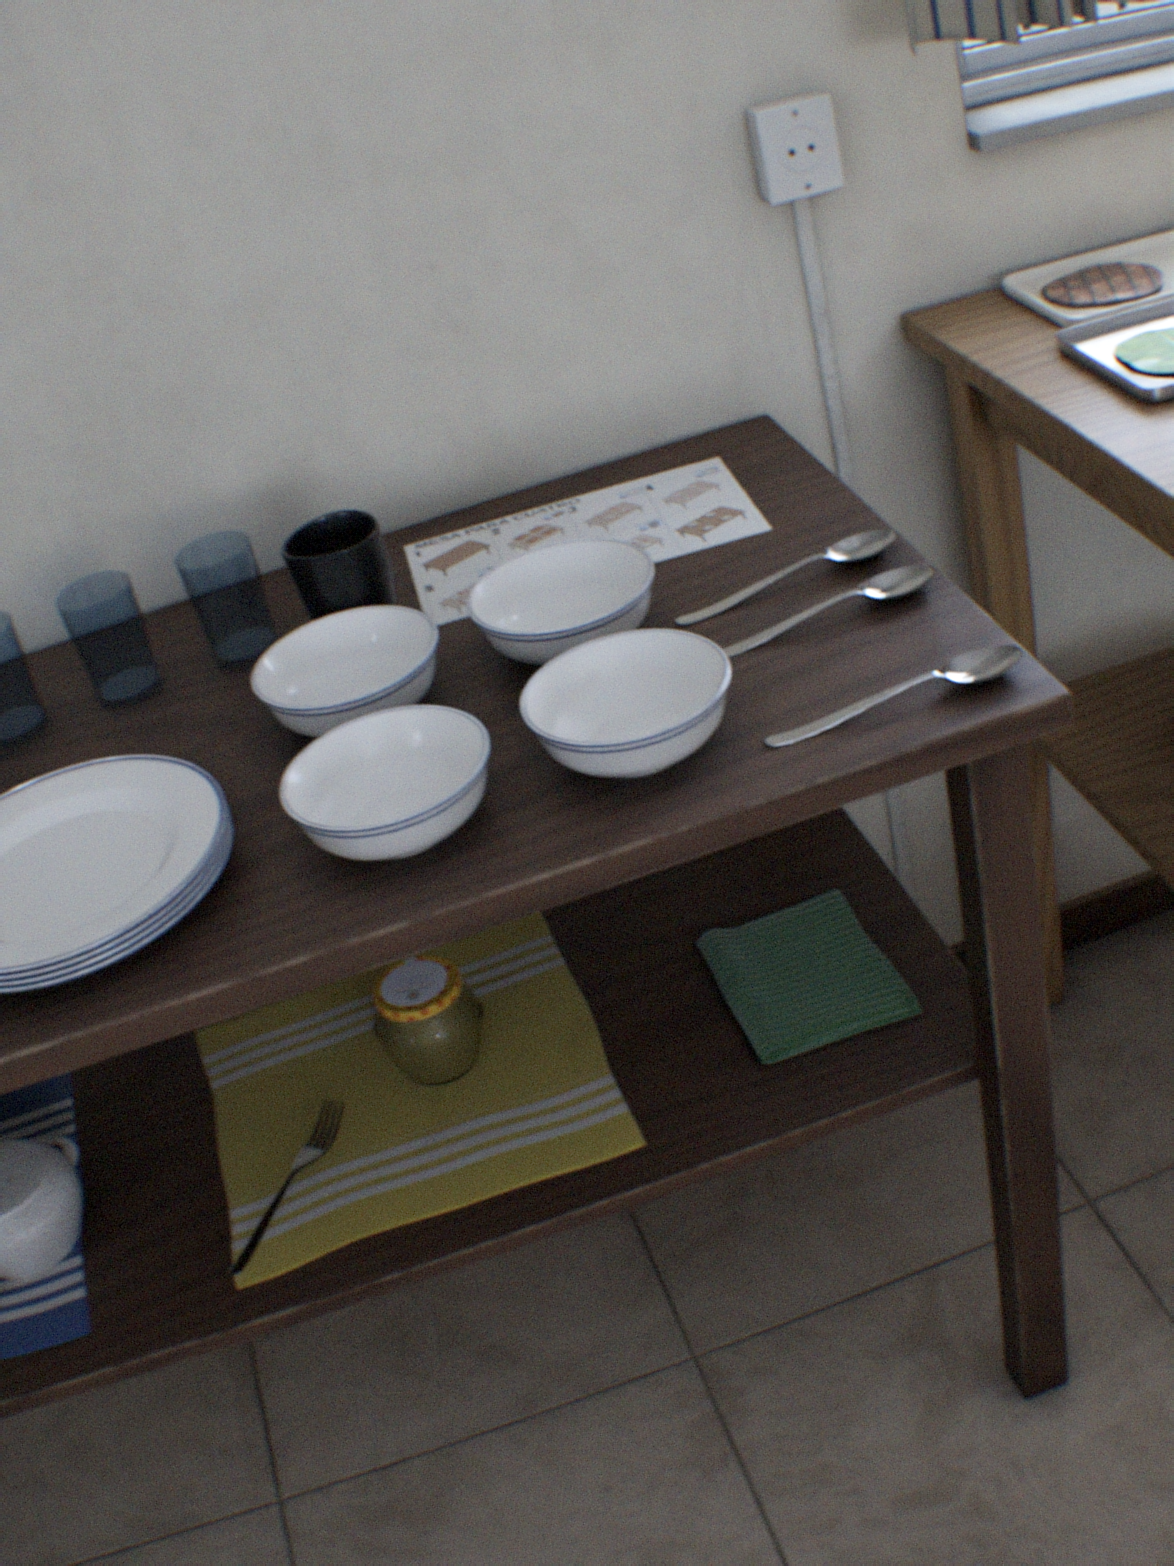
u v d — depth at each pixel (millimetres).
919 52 1598
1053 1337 1646
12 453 1564
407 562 1625
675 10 1522
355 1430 1833
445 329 1617
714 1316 1863
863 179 1648
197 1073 1702
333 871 1248
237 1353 1952
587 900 1797
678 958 1695
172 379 1572
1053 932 2073
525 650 1373
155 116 1452
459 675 1435
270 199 1515
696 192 1613
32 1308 1485
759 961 1649
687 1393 1788
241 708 1468
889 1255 1879
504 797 1278
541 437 1695
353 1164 1556
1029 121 1639
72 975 1175
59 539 1616
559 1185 1486
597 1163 1498
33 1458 1876
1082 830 2121
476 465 1692
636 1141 1509
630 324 1661
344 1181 1541
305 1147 1580
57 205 1467
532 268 1609
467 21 1482
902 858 2056
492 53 1502
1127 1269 1790
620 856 1201
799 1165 2015
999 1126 1487
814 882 1744
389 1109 1606
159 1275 1491
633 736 1294
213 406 1595
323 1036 1709
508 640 1371
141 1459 1850
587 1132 1530
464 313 1614
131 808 1329
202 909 1243
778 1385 1772
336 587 1444
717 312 1678
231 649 1560
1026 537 1795
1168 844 1642
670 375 1697
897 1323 1803
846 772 1217
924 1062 1512
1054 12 1468
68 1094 1714
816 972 1620
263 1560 1715
